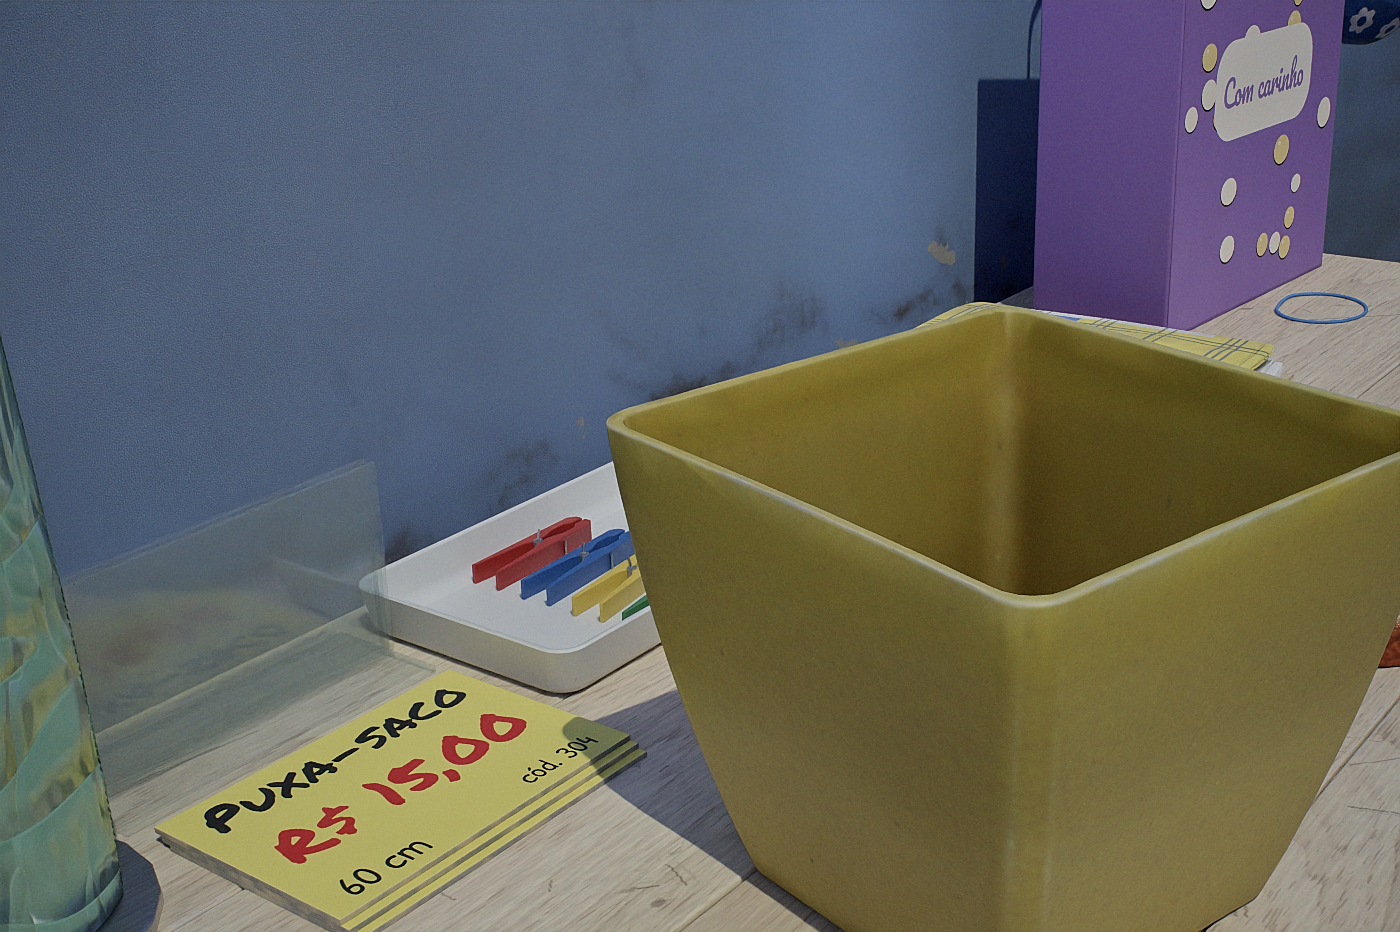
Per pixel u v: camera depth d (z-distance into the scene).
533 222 0.937
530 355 0.955
